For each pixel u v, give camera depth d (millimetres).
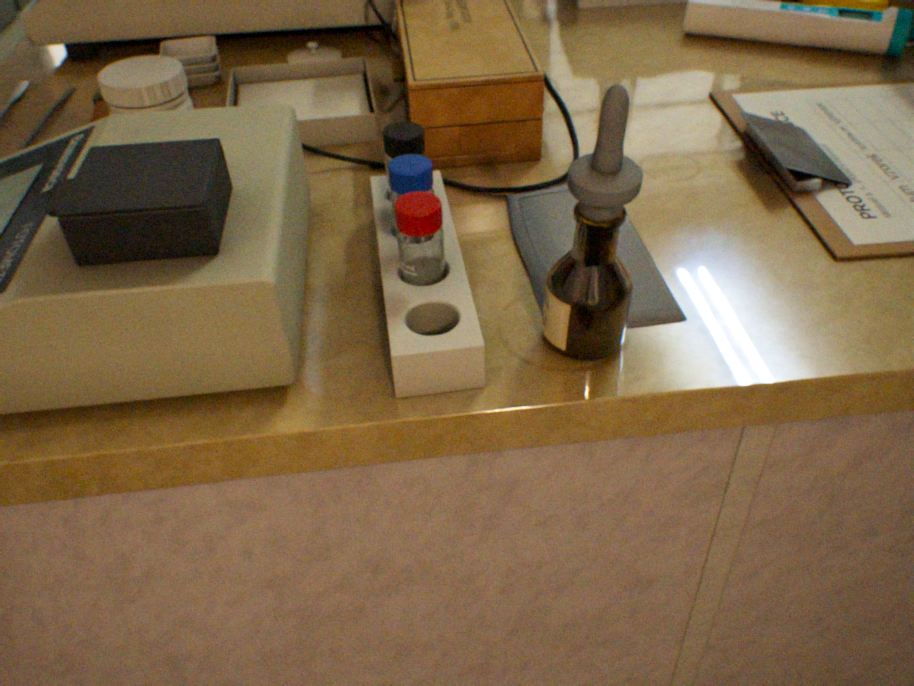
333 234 489
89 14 698
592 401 372
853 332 404
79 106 643
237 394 382
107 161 361
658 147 563
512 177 538
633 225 487
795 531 497
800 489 469
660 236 476
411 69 527
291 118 462
